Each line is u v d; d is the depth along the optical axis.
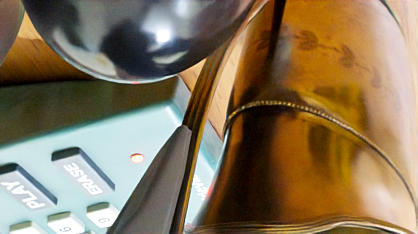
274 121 0.176
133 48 0.118
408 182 0.199
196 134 0.149
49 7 0.117
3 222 0.331
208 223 0.168
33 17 0.123
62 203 0.320
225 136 0.191
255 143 0.173
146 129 0.276
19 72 0.307
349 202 0.165
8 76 0.312
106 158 0.292
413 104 0.221
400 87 0.210
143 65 0.122
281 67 0.183
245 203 0.164
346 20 0.200
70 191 0.312
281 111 0.177
